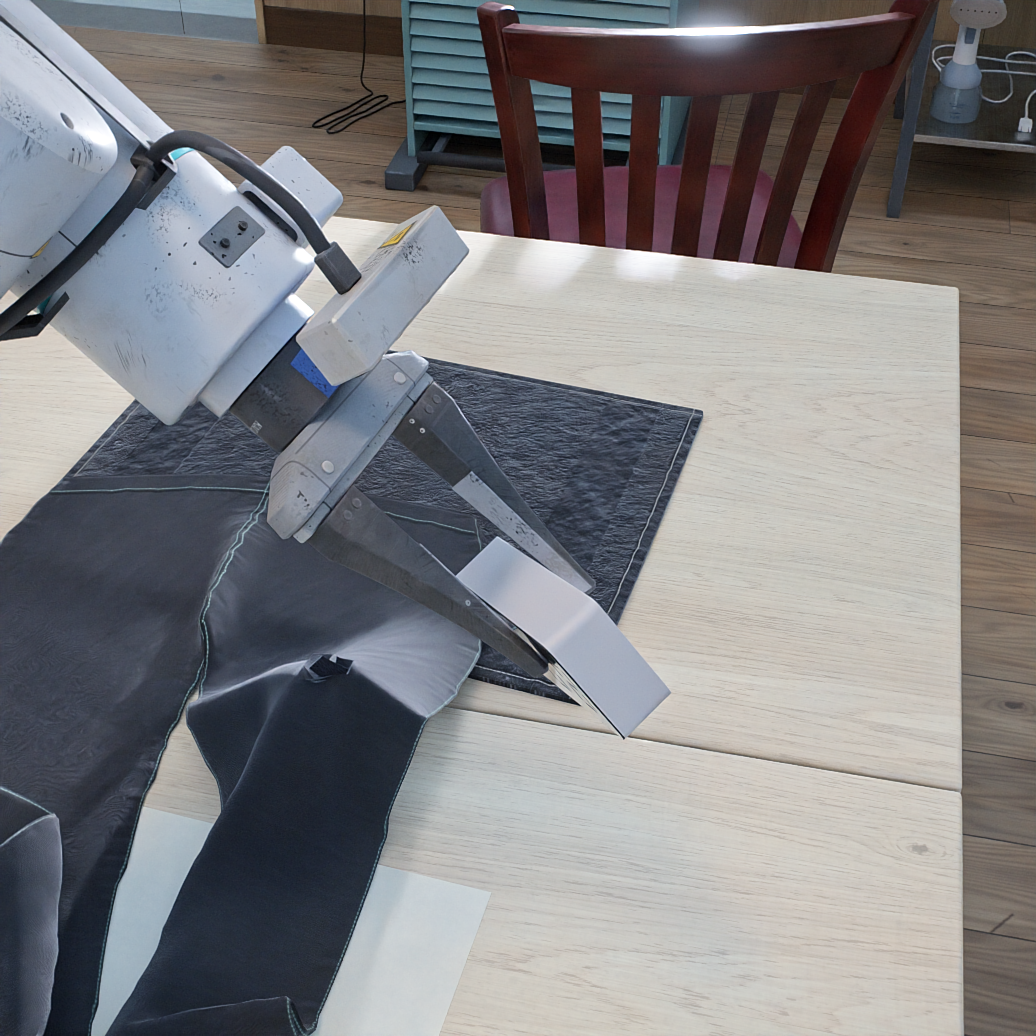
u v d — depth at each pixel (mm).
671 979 823
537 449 1177
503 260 1404
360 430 664
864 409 1227
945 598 1056
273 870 859
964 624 2071
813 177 3063
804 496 1141
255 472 1154
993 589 2125
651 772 934
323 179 671
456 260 630
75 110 545
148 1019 775
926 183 3046
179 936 825
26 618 1029
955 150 3158
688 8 2919
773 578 1071
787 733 959
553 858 884
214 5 3739
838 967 829
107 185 608
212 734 920
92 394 1238
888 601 1053
